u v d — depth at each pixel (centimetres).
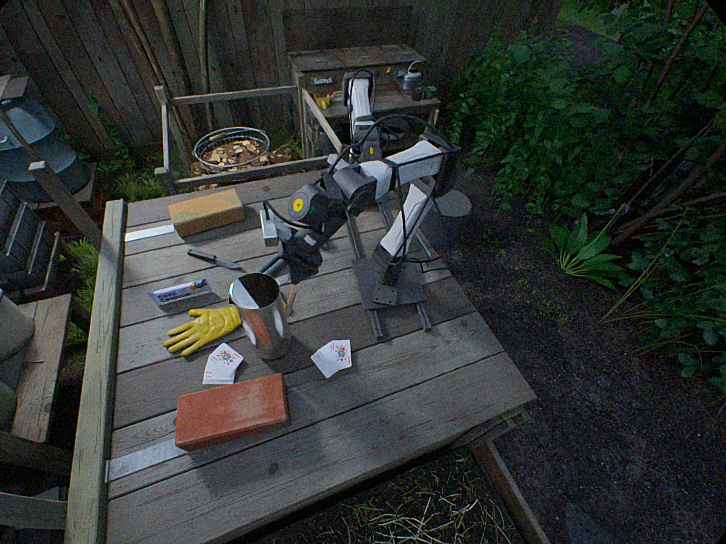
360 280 101.8
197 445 70.0
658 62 180.6
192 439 67.7
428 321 94.5
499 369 88.6
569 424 172.7
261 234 115.7
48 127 186.0
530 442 166.4
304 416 78.5
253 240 113.7
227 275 103.6
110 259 102.3
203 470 70.5
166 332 90.2
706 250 184.4
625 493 154.3
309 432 76.4
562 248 241.5
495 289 227.2
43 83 235.7
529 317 214.3
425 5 287.0
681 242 186.3
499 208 260.7
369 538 86.8
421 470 100.8
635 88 189.2
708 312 181.9
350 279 105.2
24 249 160.4
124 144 285.6
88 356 82.4
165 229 114.4
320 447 74.5
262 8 248.6
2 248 146.7
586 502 151.3
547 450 164.5
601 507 150.3
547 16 335.7
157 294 92.0
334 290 102.1
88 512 63.1
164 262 105.6
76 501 64.0
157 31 236.8
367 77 106.1
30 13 205.6
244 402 73.0
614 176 212.3
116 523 64.2
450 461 104.5
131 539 62.8
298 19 253.8
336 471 71.7
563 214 274.3
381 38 285.7
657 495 154.5
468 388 84.9
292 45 265.7
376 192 64.1
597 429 172.0
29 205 201.4
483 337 94.5
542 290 228.7
